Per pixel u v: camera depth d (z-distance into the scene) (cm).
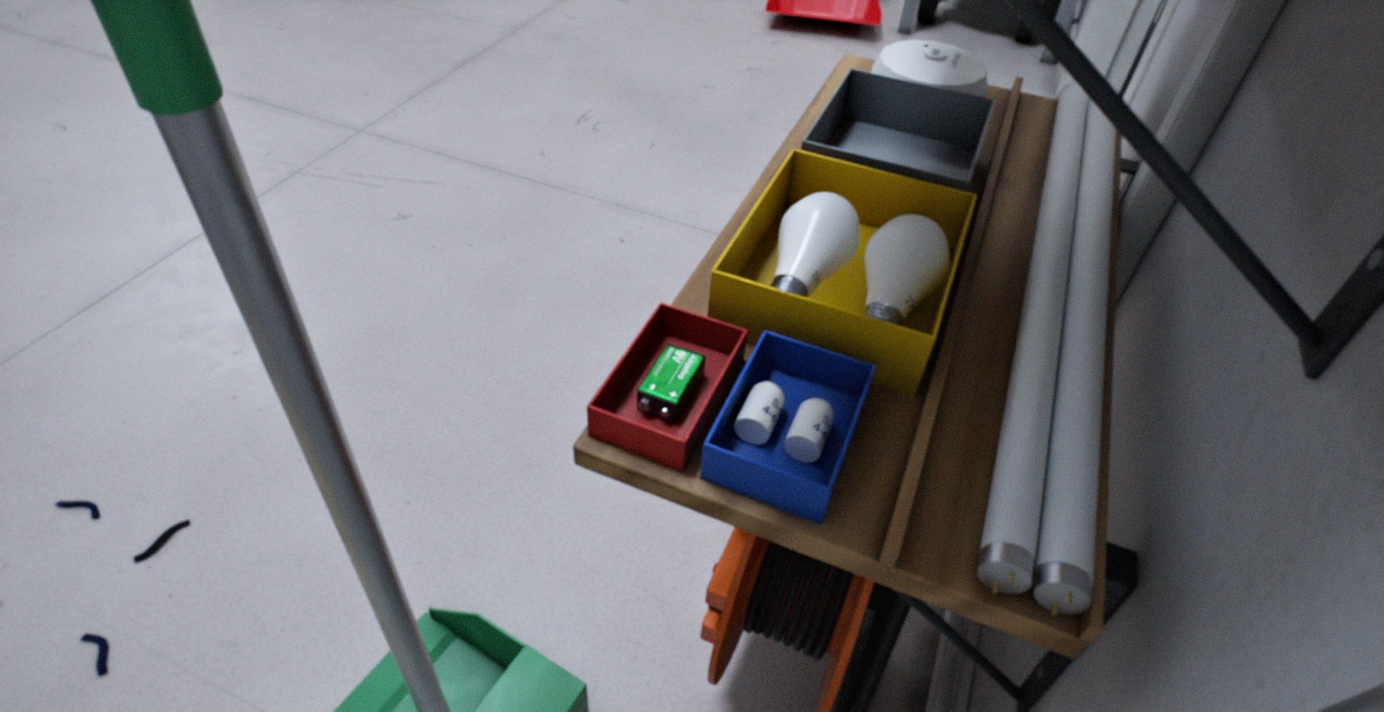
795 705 80.5
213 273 125.3
